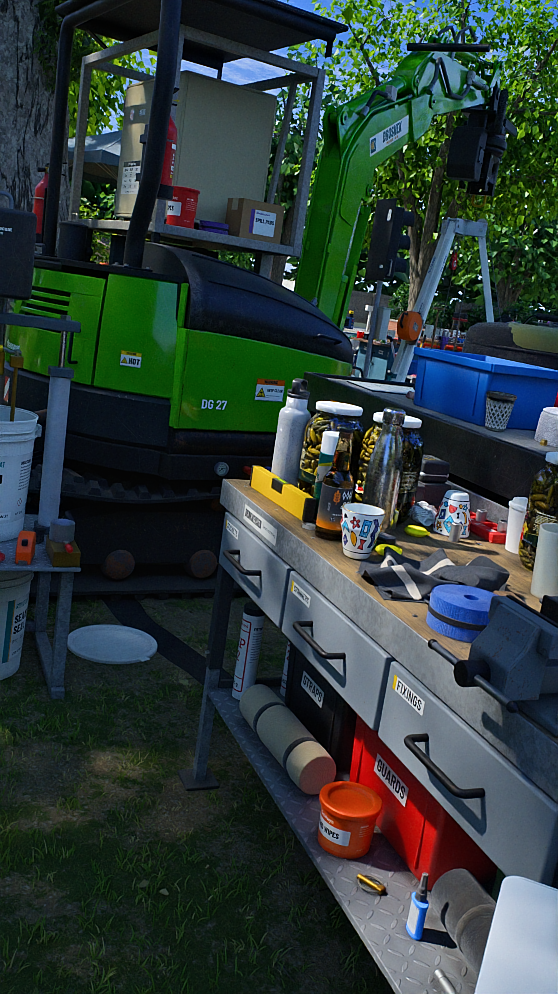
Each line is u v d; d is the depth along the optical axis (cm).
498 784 111.2
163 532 354.7
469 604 131.6
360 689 145.4
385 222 841.4
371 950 142.2
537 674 104.9
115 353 333.8
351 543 162.4
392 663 136.6
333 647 155.1
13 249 244.9
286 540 177.6
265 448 359.2
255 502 195.8
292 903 190.1
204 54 431.2
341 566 158.3
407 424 189.1
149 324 330.7
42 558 252.2
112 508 348.2
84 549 342.3
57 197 416.2
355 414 195.6
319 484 185.0
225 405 341.9
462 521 190.2
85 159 834.2
